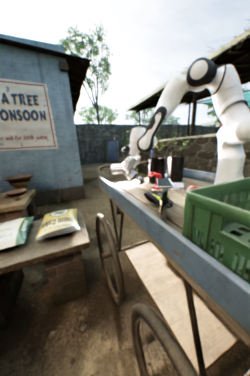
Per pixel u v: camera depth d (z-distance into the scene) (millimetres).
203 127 12660
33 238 935
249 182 462
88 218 2150
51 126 2464
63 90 2404
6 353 746
